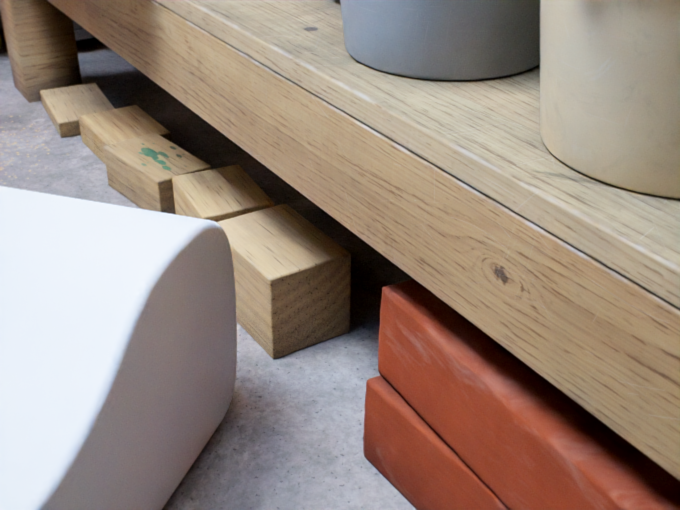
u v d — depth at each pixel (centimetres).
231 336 61.1
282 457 59.4
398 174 46.5
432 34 47.7
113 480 48.2
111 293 48.9
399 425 54.3
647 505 38.2
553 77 38.6
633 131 36.0
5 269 50.8
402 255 48.2
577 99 37.4
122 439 48.5
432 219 44.9
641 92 35.0
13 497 42.3
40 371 47.3
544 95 40.2
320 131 52.4
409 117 44.7
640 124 35.7
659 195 37.0
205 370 57.6
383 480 57.6
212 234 55.5
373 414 56.5
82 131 102.9
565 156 39.4
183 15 65.3
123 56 79.5
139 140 93.5
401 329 52.3
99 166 98.7
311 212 89.5
